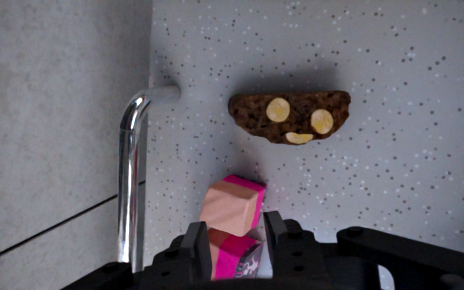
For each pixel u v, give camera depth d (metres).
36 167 0.322
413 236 0.211
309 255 0.094
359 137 0.211
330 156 0.220
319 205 0.229
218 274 0.236
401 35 0.192
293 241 0.120
